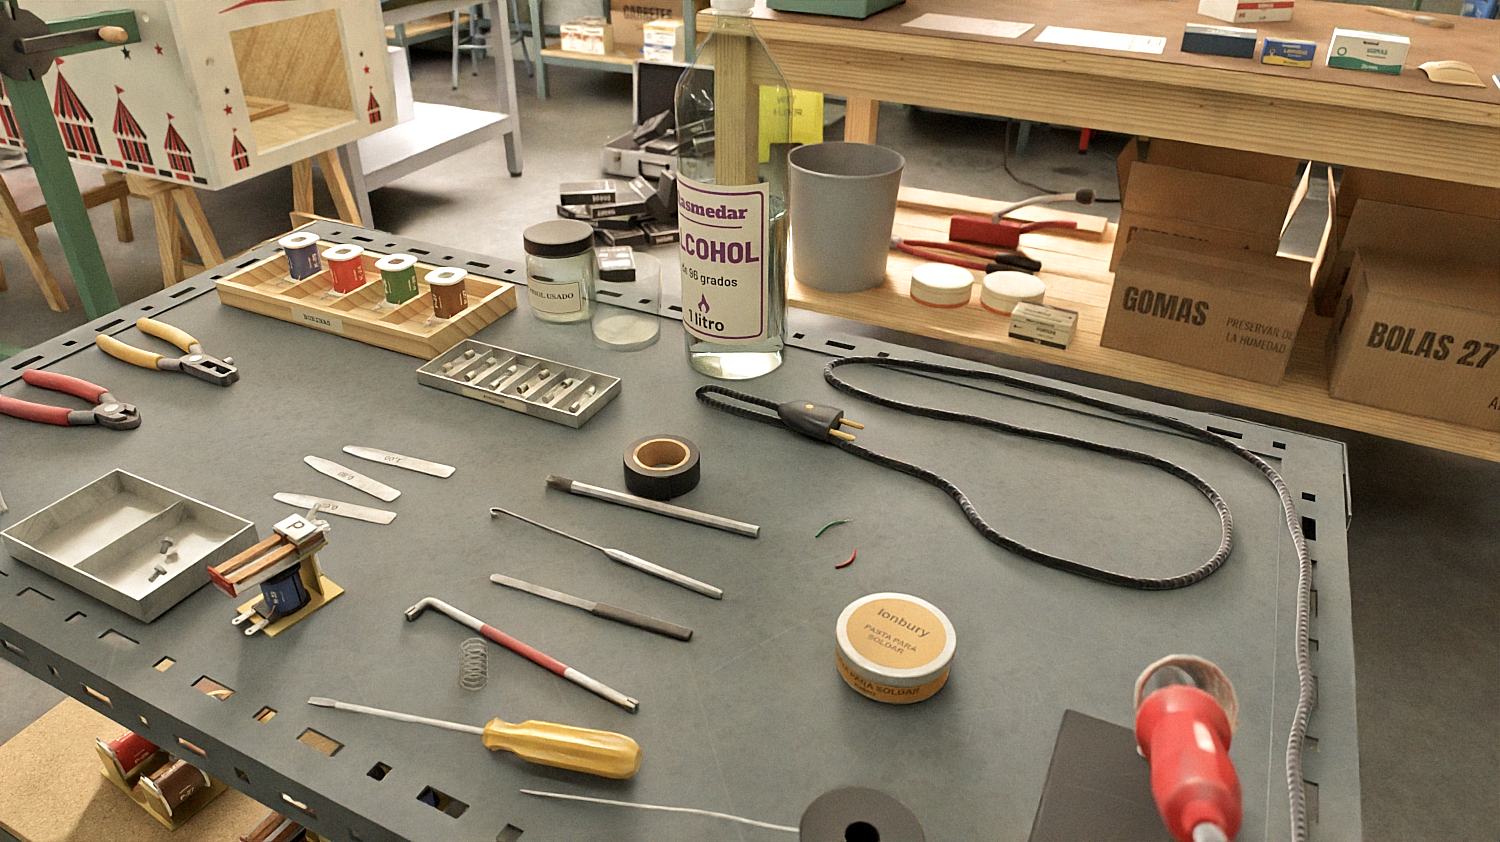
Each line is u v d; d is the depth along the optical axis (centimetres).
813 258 215.0
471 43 492.7
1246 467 68.4
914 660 49.5
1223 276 183.7
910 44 173.3
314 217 263.5
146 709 49.8
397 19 293.0
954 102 179.4
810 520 63.0
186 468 67.0
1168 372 188.9
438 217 330.6
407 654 52.7
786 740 48.1
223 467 67.2
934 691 50.2
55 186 177.1
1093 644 53.8
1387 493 201.8
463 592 56.9
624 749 45.1
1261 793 45.5
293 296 88.1
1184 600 56.8
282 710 48.9
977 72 175.1
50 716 89.5
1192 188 210.7
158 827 80.0
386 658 52.4
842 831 38.6
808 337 84.0
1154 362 192.3
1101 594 57.2
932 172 376.0
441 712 49.3
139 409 73.5
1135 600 56.8
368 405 74.3
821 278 216.7
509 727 46.8
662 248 308.8
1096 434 71.9
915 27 177.2
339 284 88.9
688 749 47.6
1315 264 225.9
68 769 84.6
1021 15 189.9
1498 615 170.6
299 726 48.1
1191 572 58.0
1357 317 173.0
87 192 282.6
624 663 52.3
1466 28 192.9
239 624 54.3
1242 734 48.5
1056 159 392.6
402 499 64.4
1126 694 50.7
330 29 239.6
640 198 310.7
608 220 307.8
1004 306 207.1
